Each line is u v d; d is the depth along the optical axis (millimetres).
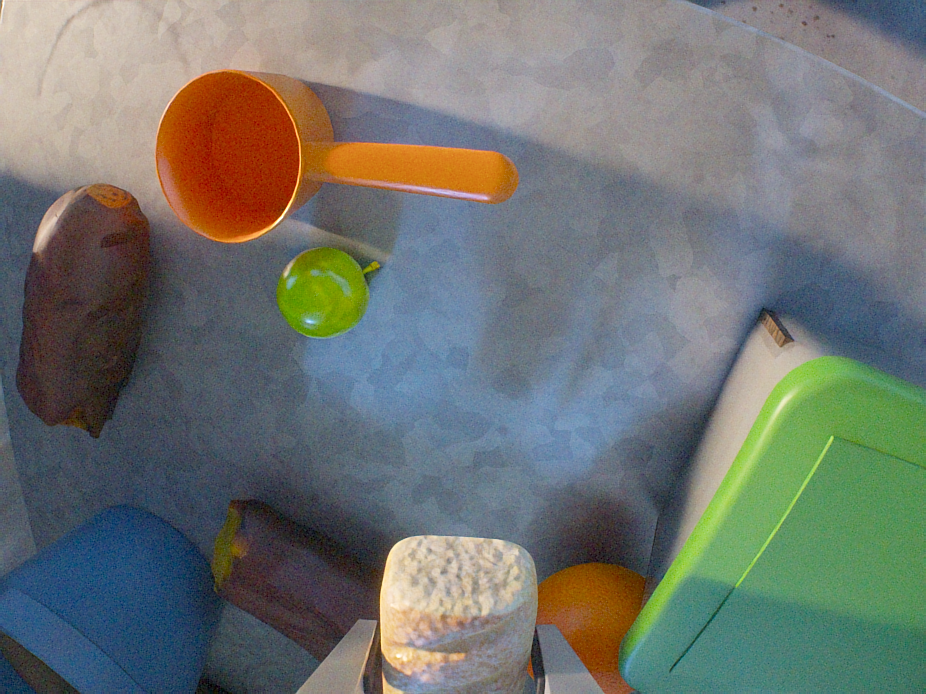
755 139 218
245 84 244
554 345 269
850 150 210
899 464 156
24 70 262
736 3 902
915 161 204
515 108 232
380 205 259
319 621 297
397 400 295
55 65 258
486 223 253
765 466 167
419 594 160
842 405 155
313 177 220
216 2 234
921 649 183
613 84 221
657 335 258
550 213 247
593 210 243
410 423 299
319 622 297
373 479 318
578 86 224
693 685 209
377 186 218
